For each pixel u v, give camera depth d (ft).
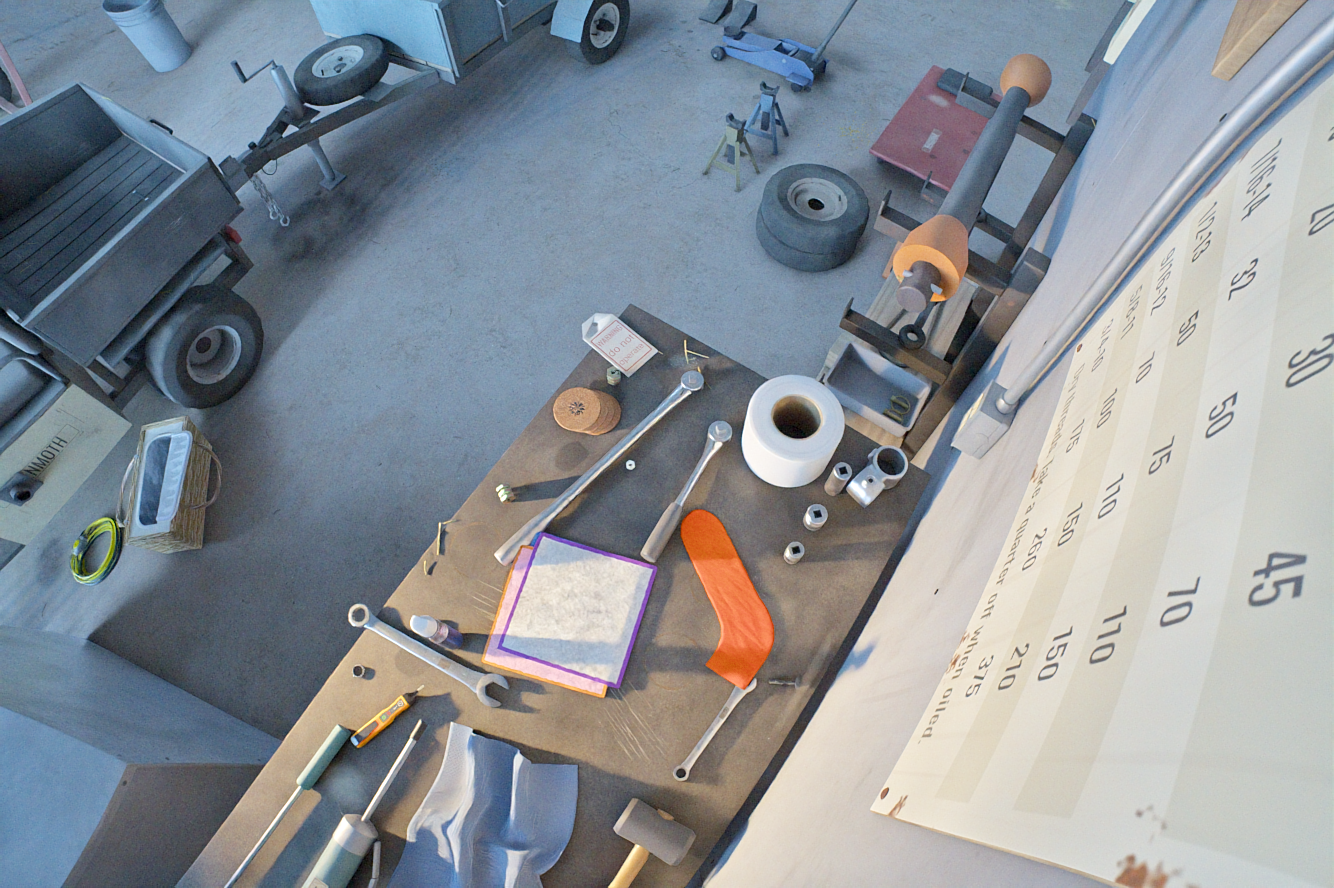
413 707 3.142
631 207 8.407
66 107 6.348
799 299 7.735
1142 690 0.710
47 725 3.222
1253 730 0.510
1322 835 0.421
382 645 3.276
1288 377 0.723
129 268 5.378
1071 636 1.008
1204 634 0.647
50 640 5.312
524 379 7.350
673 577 3.412
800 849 1.814
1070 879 0.643
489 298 7.839
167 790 3.475
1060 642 1.038
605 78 9.671
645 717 3.119
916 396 5.962
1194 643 0.656
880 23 10.479
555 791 2.968
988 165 3.906
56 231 6.239
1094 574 1.050
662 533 3.416
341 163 9.081
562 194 8.546
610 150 8.901
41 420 5.256
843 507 3.548
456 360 7.481
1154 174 1.947
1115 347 1.560
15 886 2.882
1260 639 0.558
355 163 9.056
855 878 1.273
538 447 3.735
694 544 3.475
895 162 8.369
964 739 1.197
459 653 3.260
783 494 3.587
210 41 11.212
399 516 6.702
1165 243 1.480
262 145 7.469
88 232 6.216
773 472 3.477
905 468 3.460
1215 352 0.956
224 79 10.506
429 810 2.917
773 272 7.910
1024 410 2.428
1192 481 0.851
